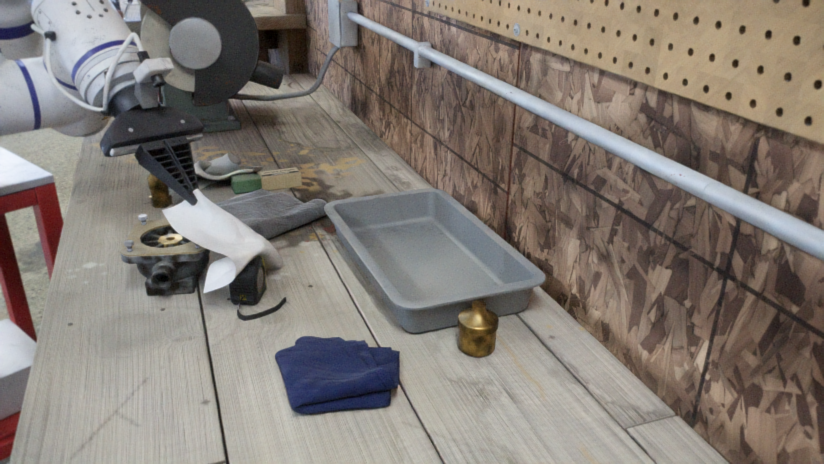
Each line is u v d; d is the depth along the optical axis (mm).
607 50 685
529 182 925
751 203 542
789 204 537
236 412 686
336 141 1501
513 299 843
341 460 628
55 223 1398
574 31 734
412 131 1337
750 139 565
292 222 1062
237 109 1735
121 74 881
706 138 611
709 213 619
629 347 761
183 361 762
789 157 531
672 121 649
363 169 1340
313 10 2000
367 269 865
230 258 822
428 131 1255
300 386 690
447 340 806
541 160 887
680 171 611
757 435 601
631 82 697
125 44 865
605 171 759
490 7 907
